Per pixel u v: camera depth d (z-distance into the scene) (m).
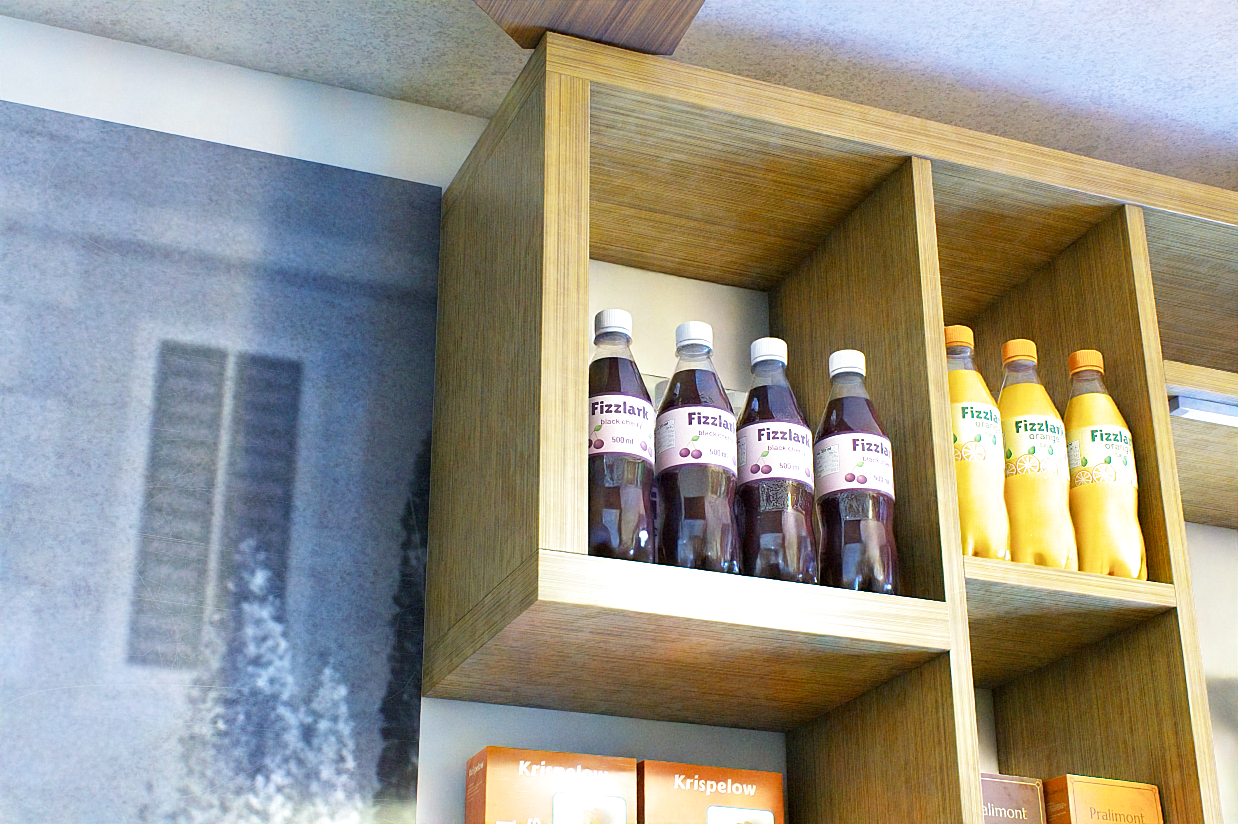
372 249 1.786
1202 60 1.803
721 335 1.903
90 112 1.728
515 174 1.607
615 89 1.596
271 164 1.779
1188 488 1.950
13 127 1.692
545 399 1.448
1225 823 1.911
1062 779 1.558
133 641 1.557
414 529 1.692
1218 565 2.039
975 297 1.954
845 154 1.693
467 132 1.879
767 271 1.900
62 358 1.627
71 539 1.569
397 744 1.610
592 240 1.839
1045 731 1.766
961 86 1.843
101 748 1.514
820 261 1.838
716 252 1.863
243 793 1.544
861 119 1.683
